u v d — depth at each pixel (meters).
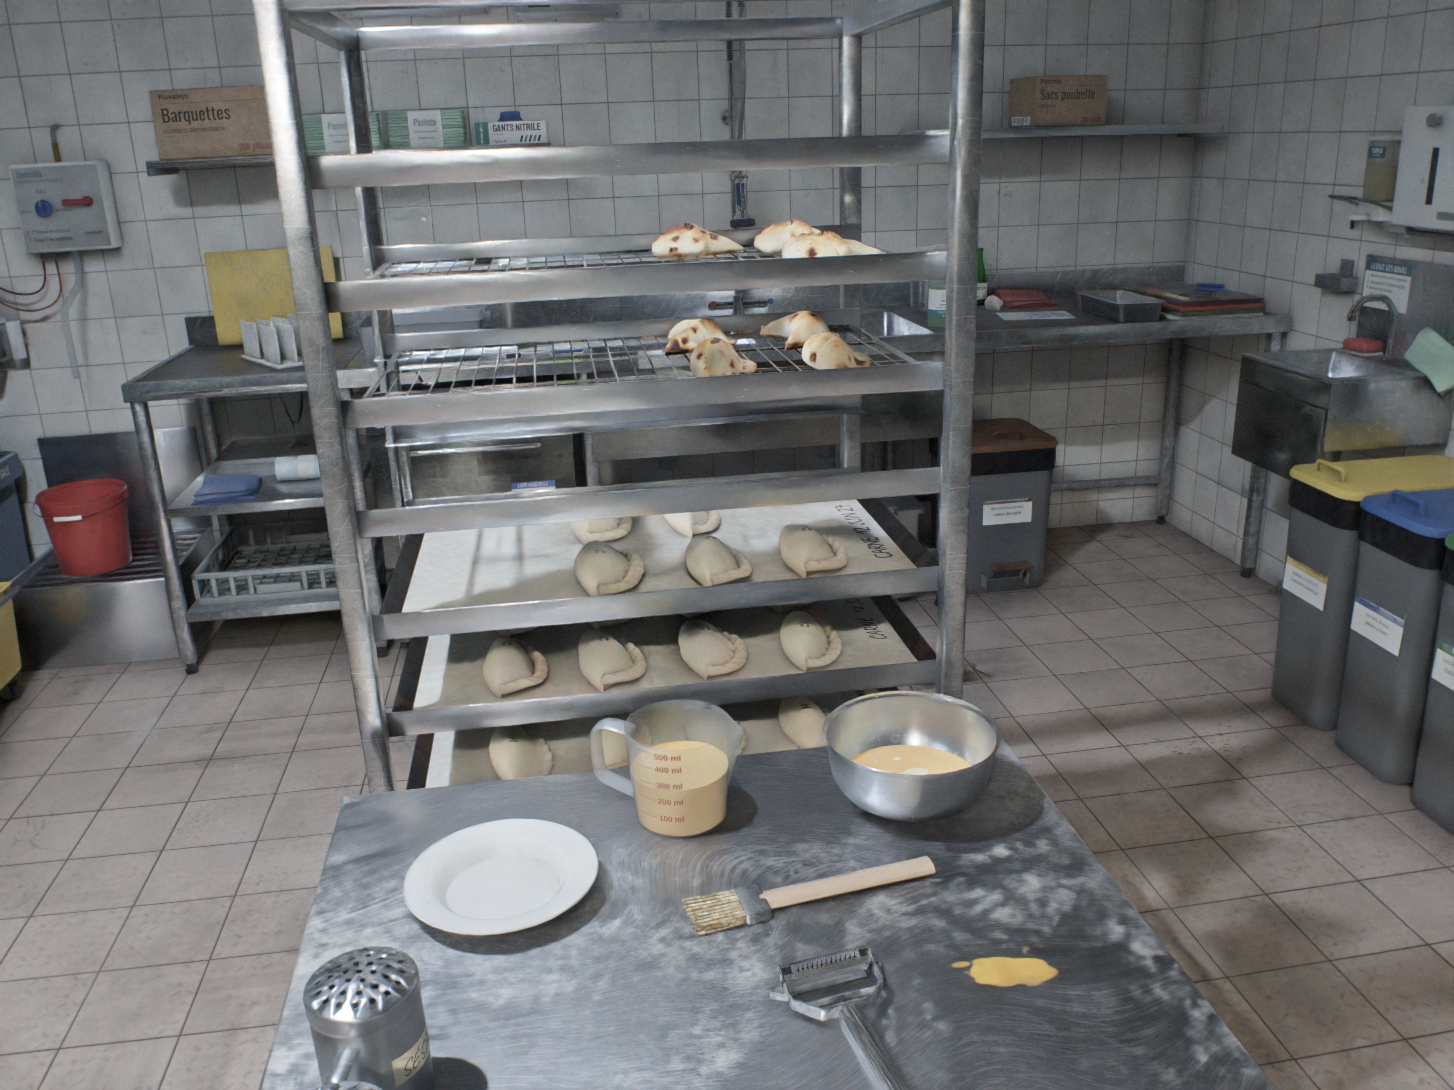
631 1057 0.784
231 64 3.607
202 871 2.547
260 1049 2.027
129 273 3.755
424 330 3.330
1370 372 3.197
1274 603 3.780
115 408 3.884
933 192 4.077
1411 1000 2.040
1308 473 2.897
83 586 3.528
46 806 2.822
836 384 1.163
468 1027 0.815
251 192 3.736
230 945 2.302
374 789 1.200
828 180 4.008
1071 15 3.953
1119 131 3.806
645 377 1.270
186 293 3.803
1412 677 2.611
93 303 3.767
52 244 3.605
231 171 3.706
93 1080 1.962
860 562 1.330
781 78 3.876
